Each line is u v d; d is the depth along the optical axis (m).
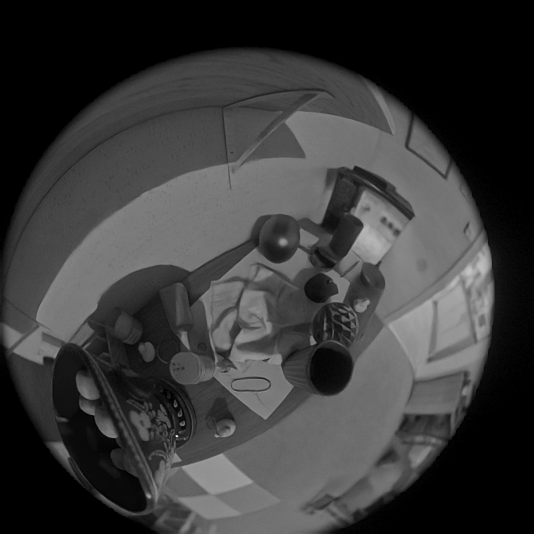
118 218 0.162
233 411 0.223
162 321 0.316
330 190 0.465
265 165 0.253
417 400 0.418
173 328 0.260
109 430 0.067
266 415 0.216
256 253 0.403
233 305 0.328
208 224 0.314
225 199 0.284
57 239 0.074
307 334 0.289
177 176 0.180
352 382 0.833
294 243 0.288
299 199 0.421
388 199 0.210
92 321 0.201
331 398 0.801
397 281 0.742
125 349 0.278
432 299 1.071
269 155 0.231
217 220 0.320
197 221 0.289
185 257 0.346
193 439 0.187
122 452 0.066
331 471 0.417
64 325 0.158
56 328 0.133
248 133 0.162
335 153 0.283
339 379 0.150
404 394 0.613
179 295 0.285
